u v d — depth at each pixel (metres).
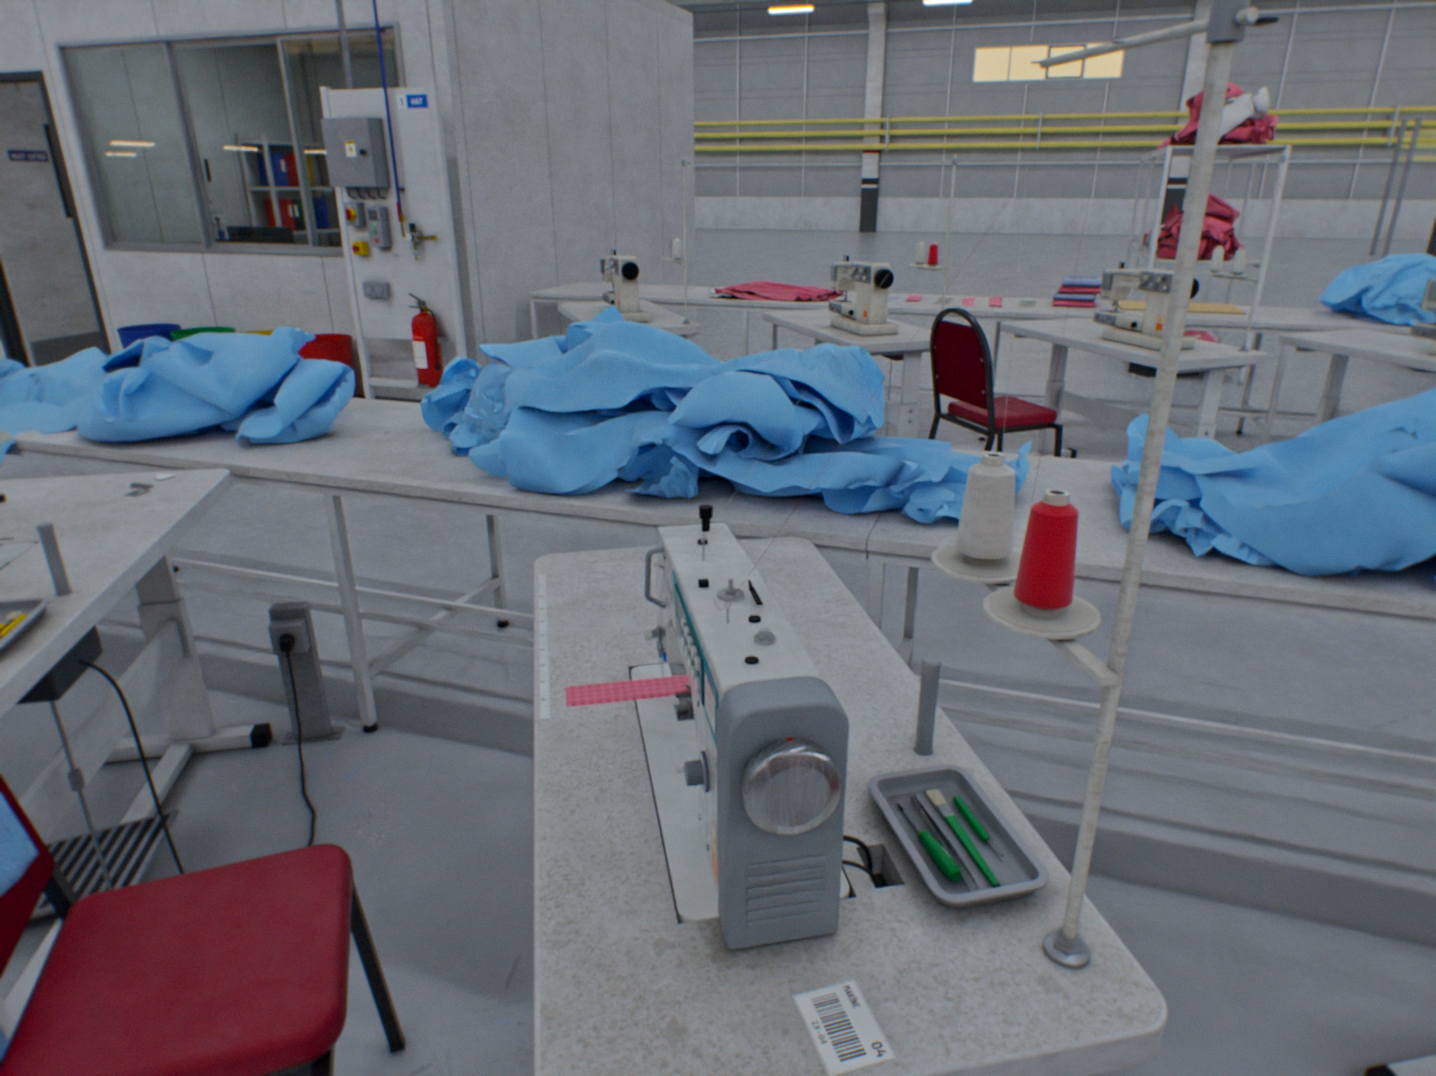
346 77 5.126
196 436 2.612
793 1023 0.785
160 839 2.000
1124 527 1.922
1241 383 7.022
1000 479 0.890
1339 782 2.022
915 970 0.838
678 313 8.912
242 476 2.376
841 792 0.814
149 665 2.154
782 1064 0.748
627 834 1.013
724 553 1.122
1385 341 4.214
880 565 1.891
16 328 7.161
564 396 2.245
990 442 3.965
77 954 1.204
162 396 2.536
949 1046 0.764
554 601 1.579
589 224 7.002
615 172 7.310
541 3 6.031
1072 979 0.828
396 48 5.261
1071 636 0.789
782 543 1.835
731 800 0.793
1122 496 1.921
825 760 0.759
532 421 2.214
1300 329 4.752
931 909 0.908
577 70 6.568
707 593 1.000
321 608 2.842
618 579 1.667
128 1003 1.132
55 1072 1.044
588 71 6.718
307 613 2.408
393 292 5.500
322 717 2.507
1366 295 4.806
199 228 6.189
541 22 6.057
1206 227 6.835
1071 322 4.790
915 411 4.428
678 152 8.457
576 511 2.066
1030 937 0.874
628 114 7.408
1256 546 1.701
